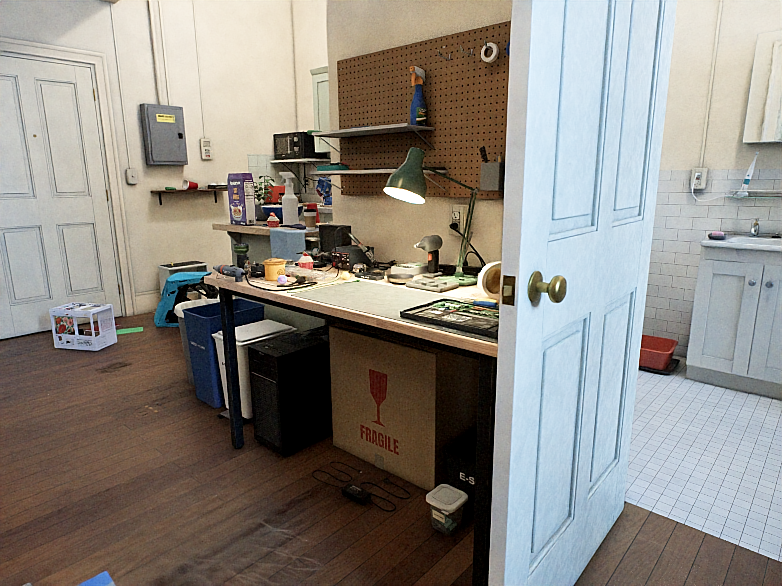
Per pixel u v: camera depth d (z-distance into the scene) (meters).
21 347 3.663
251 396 2.256
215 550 1.640
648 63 1.349
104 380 3.044
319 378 2.261
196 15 4.563
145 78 4.319
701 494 1.904
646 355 3.081
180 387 2.931
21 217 3.811
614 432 1.599
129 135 4.289
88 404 2.720
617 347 1.495
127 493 1.943
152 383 2.993
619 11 1.127
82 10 3.913
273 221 2.767
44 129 3.850
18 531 1.738
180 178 4.664
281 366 2.093
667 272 3.321
